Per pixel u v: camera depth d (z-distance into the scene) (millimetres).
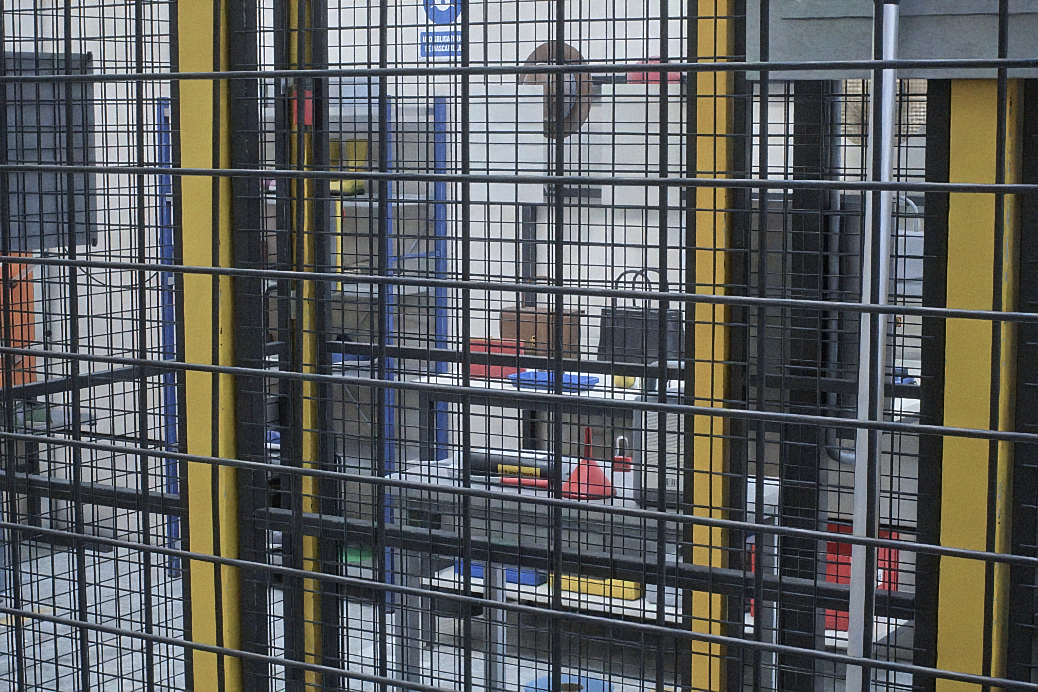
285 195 4028
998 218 601
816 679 3636
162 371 3734
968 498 1859
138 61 784
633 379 5746
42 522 7683
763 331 649
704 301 655
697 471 2027
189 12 2305
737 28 3500
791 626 3632
